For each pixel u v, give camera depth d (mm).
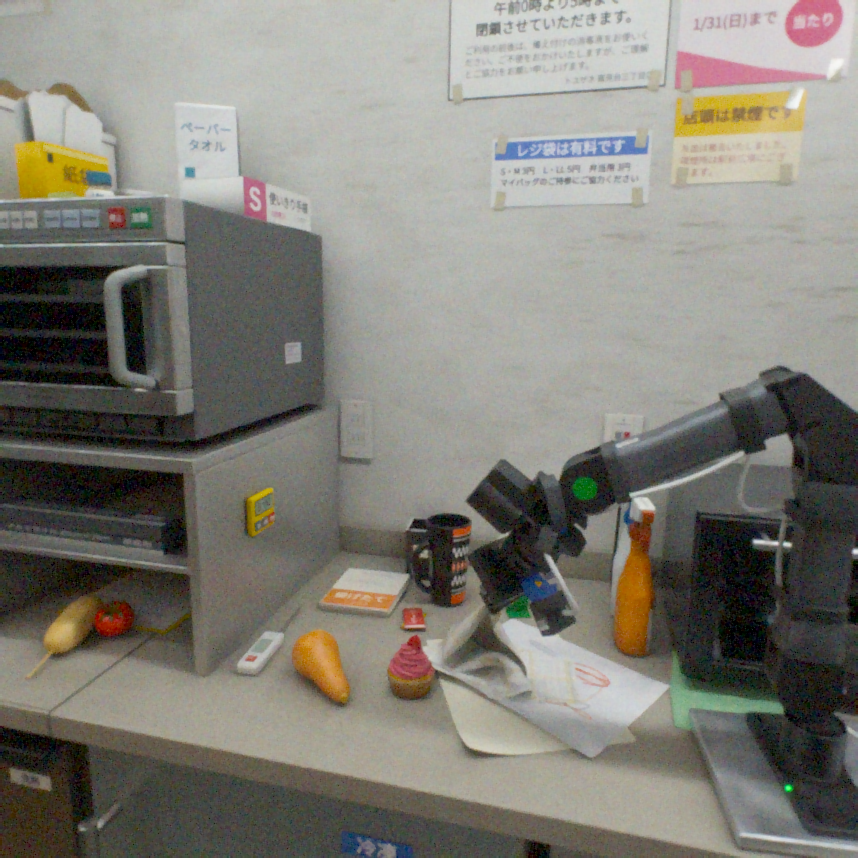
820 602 655
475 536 1318
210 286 900
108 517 979
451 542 1101
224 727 805
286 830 801
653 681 915
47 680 900
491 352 1243
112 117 1359
